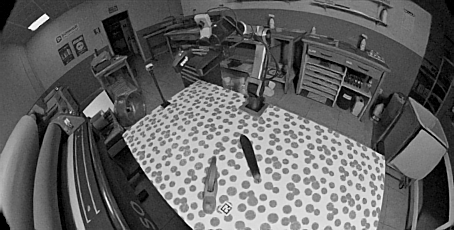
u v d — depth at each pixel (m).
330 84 1.705
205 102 0.938
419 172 0.452
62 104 1.779
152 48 4.065
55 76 1.974
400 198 0.667
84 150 0.511
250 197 0.489
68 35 1.845
